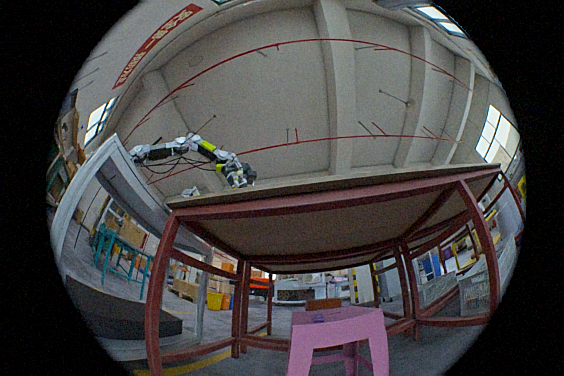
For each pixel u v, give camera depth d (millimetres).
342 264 1229
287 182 351
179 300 1459
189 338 328
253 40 1569
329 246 713
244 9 770
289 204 343
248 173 610
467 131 1687
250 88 2450
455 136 1889
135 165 372
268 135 3421
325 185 338
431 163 3458
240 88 2427
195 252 773
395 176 304
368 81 2123
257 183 4570
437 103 1840
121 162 200
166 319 306
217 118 2950
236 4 558
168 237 358
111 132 2041
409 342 235
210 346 302
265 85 2417
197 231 517
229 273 675
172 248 364
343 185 337
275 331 1060
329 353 476
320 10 790
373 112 2712
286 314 2136
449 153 2389
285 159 4029
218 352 403
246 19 1126
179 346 221
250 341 478
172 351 136
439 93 1564
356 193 321
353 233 583
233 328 539
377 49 1306
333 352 479
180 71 1766
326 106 2772
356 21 999
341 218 468
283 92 2556
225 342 397
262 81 2340
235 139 3474
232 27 1234
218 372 197
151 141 3100
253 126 3208
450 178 255
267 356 476
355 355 250
